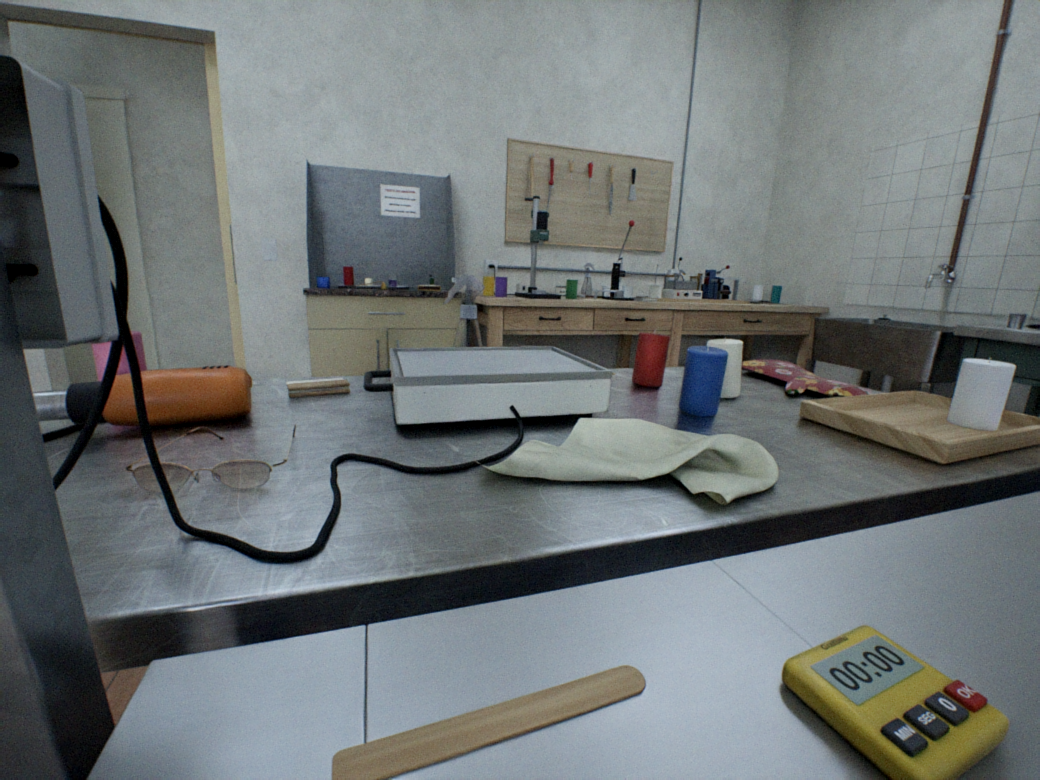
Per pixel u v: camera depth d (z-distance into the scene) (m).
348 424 0.601
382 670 0.230
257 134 2.220
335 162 2.354
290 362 2.519
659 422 0.662
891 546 0.358
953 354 1.872
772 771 0.186
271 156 2.260
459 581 0.319
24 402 0.184
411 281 2.611
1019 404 1.971
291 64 2.192
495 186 2.630
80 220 0.201
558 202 2.746
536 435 0.588
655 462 0.465
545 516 0.388
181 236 3.313
